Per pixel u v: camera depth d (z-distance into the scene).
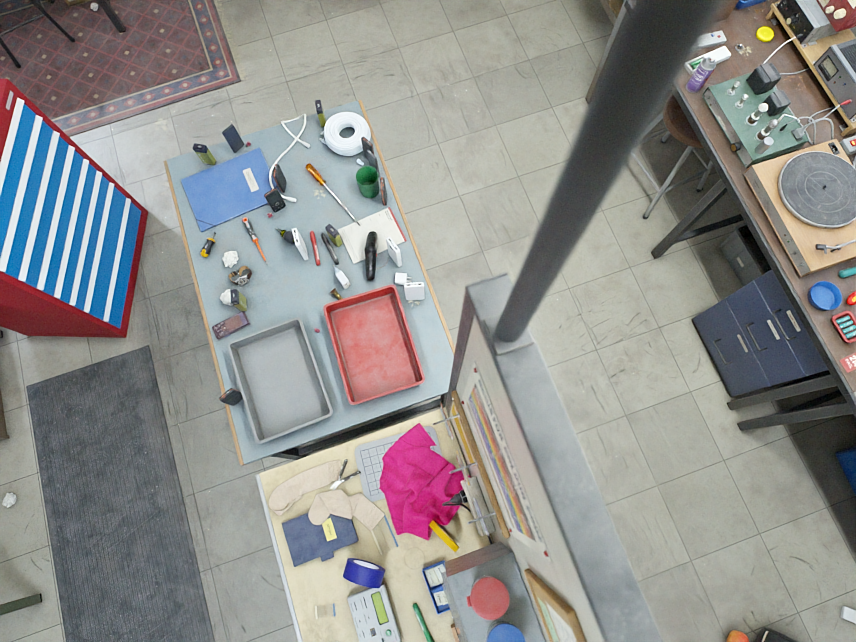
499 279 0.703
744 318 2.315
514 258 2.848
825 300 1.930
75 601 2.443
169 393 2.690
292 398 1.908
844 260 1.905
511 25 3.242
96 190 2.494
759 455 2.565
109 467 2.597
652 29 0.209
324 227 2.082
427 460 1.798
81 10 3.319
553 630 0.966
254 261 2.050
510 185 2.961
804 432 2.589
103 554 2.493
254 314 1.995
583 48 3.190
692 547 2.463
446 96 3.118
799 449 2.569
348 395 1.850
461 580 1.270
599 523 0.622
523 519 0.915
